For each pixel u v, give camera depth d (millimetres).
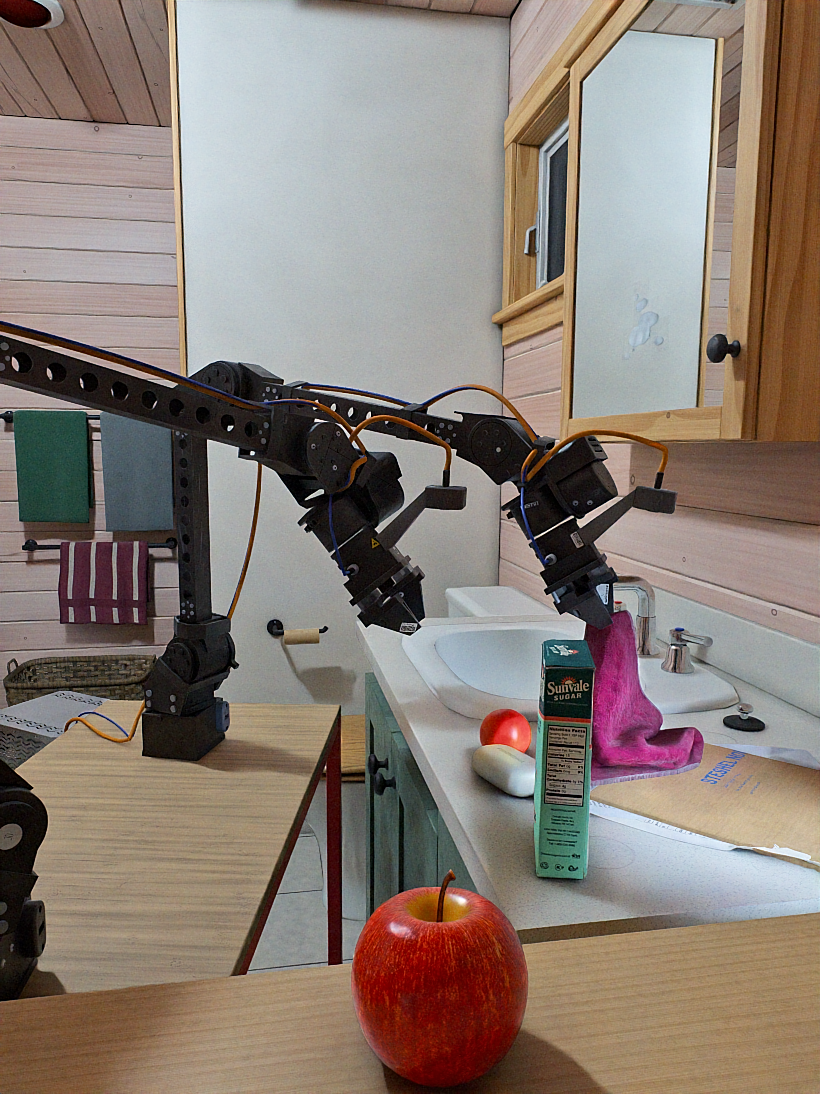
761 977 416
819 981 413
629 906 592
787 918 468
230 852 894
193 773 1109
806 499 1049
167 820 969
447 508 840
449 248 2289
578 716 607
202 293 2188
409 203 2253
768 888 618
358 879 1982
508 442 866
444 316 2313
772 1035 375
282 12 2129
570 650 648
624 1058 360
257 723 1311
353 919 2000
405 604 845
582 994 402
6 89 2712
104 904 791
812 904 604
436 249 2283
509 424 872
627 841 690
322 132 2187
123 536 3181
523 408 2191
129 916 771
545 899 601
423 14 2192
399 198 2246
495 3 2166
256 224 2189
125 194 3016
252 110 2149
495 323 2325
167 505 3104
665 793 776
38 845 640
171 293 3092
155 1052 362
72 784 1071
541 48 1999
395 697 1088
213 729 1205
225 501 2273
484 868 646
